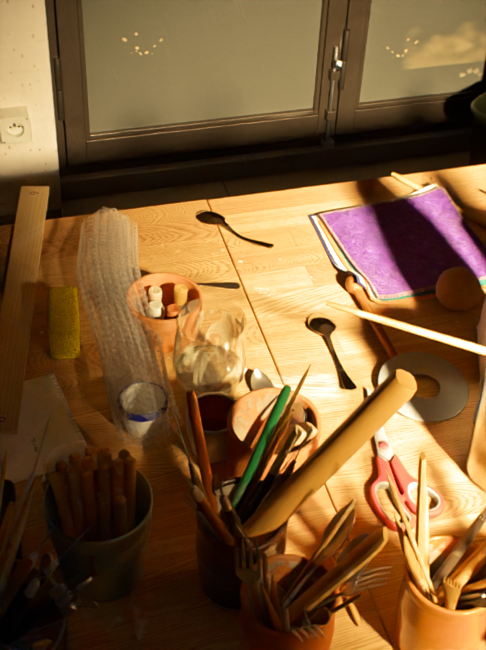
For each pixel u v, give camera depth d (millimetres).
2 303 1450
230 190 3040
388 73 3040
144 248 1554
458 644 1046
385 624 1125
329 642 1036
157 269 1522
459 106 3152
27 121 2572
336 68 2945
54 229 1578
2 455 1268
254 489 1115
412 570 1026
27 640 983
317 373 1386
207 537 1065
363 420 985
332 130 3090
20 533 987
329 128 3064
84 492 1093
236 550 961
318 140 3098
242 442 1161
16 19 2454
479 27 3020
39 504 1220
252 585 957
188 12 2767
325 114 3040
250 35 2854
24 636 1007
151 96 2895
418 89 3101
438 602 1064
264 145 3062
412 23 2957
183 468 1265
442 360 1396
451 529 1216
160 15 2753
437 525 1219
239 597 1108
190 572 1162
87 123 2881
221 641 1103
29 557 998
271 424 1081
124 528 1082
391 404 969
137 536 1077
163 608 1129
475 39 3042
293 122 3040
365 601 1144
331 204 1647
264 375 1367
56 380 1359
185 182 3043
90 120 2894
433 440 1310
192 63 2863
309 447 1160
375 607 1145
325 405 1346
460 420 1336
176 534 1197
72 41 2715
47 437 1291
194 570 1164
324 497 1241
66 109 2832
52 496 1108
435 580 1085
